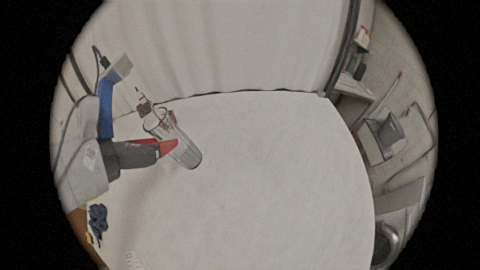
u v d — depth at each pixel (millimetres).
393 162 386
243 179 305
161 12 149
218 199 273
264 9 216
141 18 128
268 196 274
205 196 277
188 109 481
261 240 205
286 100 493
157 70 381
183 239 197
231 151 355
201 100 512
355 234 143
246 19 260
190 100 521
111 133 71
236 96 515
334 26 210
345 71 790
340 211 214
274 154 344
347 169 289
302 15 216
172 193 275
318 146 352
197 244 194
